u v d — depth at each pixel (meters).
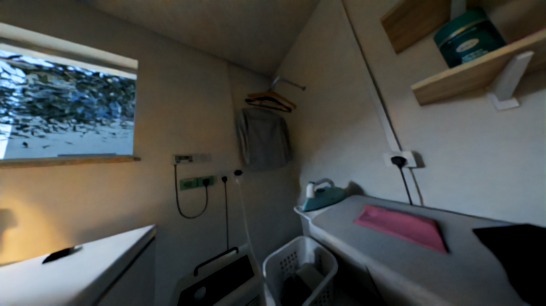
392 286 0.490
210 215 0.671
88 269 0.250
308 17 0.766
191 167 0.680
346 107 0.603
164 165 0.618
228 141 0.839
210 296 0.368
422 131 0.390
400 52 0.421
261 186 0.890
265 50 0.960
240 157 0.842
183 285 0.414
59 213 0.427
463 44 0.251
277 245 0.841
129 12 0.656
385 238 0.241
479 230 0.149
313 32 0.750
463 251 0.195
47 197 0.422
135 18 0.683
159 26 0.732
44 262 0.282
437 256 0.191
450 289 0.146
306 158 0.893
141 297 0.330
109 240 0.358
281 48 0.958
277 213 0.906
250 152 0.754
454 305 0.132
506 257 0.132
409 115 0.413
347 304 0.578
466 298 0.136
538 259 0.112
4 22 0.465
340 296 0.614
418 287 0.153
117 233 0.484
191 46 0.870
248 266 0.462
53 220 0.417
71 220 0.436
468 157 0.323
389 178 0.473
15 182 0.398
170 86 0.727
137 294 0.316
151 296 0.374
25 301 0.194
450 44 0.267
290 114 1.033
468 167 0.324
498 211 0.293
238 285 0.393
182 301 0.362
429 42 0.365
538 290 0.119
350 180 0.612
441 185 0.365
